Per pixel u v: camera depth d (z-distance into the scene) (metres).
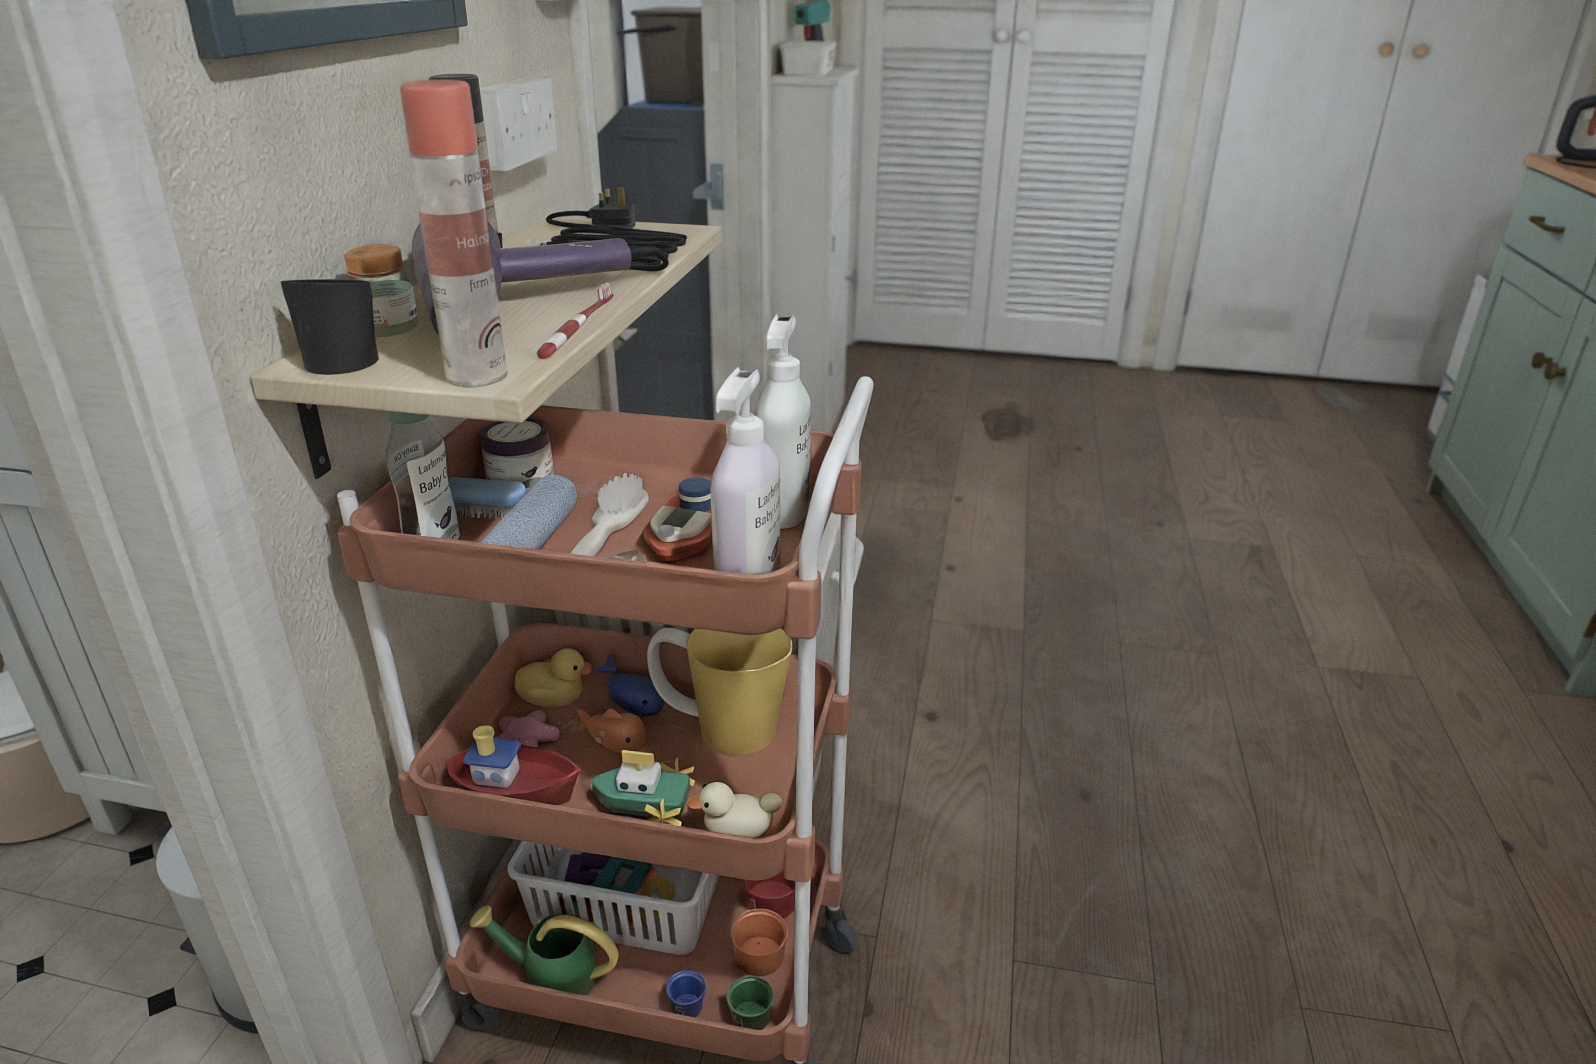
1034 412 3.105
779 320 0.962
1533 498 2.108
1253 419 3.073
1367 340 3.259
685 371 2.890
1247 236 3.186
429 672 1.196
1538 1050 1.285
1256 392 3.264
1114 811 1.662
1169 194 3.176
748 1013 1.226
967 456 2.830
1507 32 2.782
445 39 1.079
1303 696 1.921
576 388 1.531
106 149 0.668
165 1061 1.266
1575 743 1.802
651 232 1.263
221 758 0.909
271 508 0.896
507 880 1.341
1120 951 1.426
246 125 0.813
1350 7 2.835
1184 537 2.446
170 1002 1.339
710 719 1.164
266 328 0.864
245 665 0.866
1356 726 1.845
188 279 0.773
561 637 1.308
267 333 0.866
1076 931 1.455
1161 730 1.836
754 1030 1.144
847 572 1.127
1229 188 3.131
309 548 0.954
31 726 1.541
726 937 1.325
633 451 1.151
